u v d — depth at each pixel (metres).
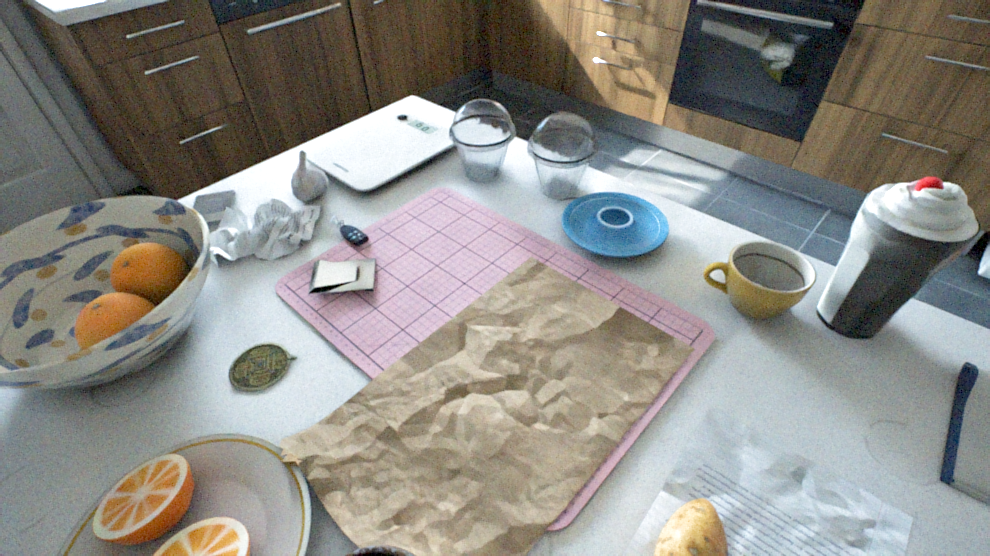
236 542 0.382
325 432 0.485
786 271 0.572
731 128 2.236
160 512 0.387
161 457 0.439
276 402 0.514
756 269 0.591
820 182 2.162
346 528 0.415
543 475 0.444
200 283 0.529
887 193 0.465
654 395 0.497
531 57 2.782
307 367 0.545
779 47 1.944
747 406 0.490
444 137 0.861
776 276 0.582
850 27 1.765
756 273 0.592
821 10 1.796
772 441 0.463
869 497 0.424
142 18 1.759
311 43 2.243
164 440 0.488
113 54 1.747
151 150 1.971
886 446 0.456
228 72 2.044
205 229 0.559
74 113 2.213
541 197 0.755
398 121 0.910
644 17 2.241
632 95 2.483
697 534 0.361
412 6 2.528
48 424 0.506
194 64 1.942
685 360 0.528
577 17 2.465
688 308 0.584
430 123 0.900
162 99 1.918
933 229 0.442
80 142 2.262
